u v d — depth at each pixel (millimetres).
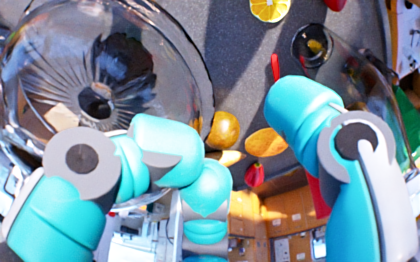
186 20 229
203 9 217
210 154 450
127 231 4657
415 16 360
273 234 2838
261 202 3312
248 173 501
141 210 1081
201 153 65
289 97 56
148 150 53
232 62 279
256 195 3298
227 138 306
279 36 238
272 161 506
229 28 236
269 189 3086
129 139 52
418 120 632
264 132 402
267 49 257
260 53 263
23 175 819
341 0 145
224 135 303
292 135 53
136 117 60
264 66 280
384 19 156
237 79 303
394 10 442
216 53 268
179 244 2011
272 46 252
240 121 381
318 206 313
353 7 174
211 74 297
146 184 51
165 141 57
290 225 2749
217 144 313
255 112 359
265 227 3001
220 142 309
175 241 2007
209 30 240
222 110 358
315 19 208
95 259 1016
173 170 57
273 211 3151
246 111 358
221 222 75
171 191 3222
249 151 460
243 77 299
